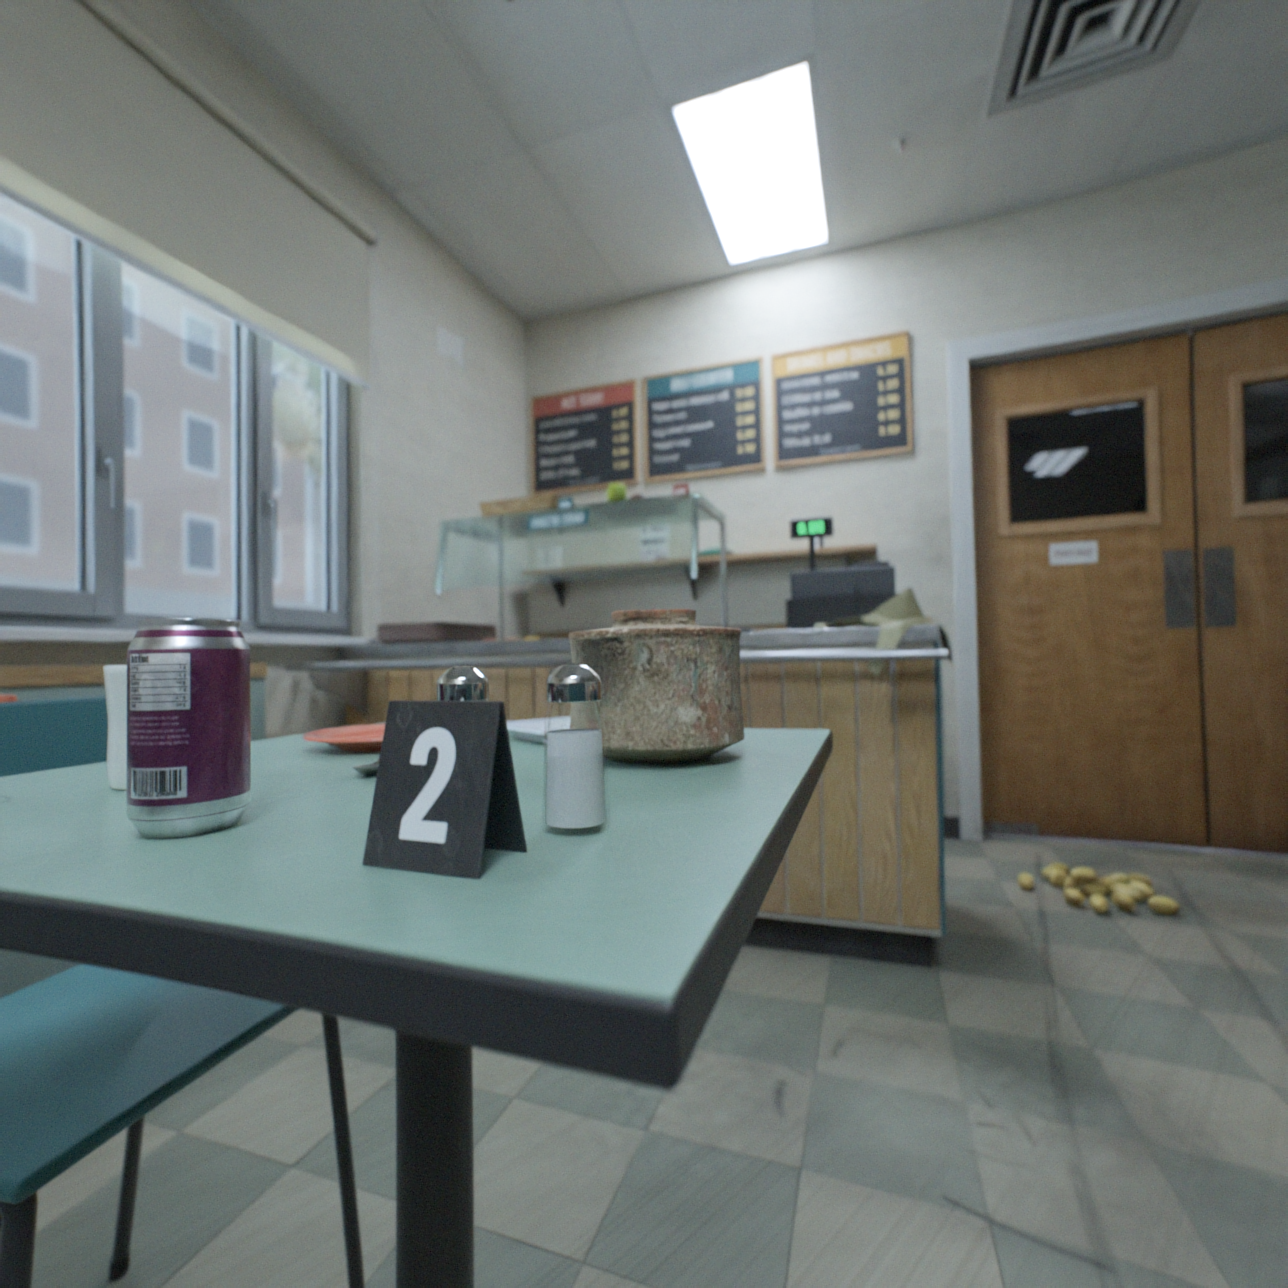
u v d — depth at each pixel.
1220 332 3.069
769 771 0.587
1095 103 2.693
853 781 1.992
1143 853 3.037
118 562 2.010
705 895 0.285
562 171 2.961
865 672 1.985
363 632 2.871
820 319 3.624
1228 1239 1.096
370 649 2.630
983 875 2.786
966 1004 1.776
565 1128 1.340
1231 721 3.026
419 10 2.229
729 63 2.443
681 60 2.426
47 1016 0.830
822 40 2.365
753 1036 1.651
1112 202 3.155
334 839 0.388
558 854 0.351
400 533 3.110
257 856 0.356
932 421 3.414
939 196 3.182
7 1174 0.581
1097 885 2.497
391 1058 1.593
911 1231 1.090
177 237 2.115
